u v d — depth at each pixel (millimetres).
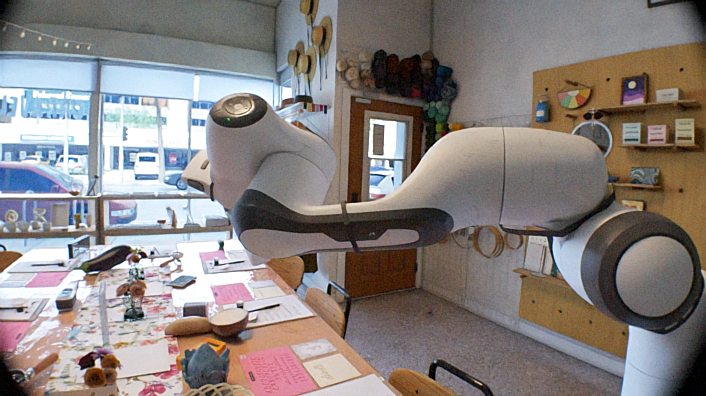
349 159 3297
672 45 1721
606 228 280
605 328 2084
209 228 4153
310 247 386
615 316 263
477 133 361
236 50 4570
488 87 3052
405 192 350
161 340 1036
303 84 3888
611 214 301
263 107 411
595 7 2179
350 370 942
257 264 565
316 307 1518
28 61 3417
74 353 891
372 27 3330
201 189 511
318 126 3500
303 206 377
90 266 1580
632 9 1957
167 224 4156
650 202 1879
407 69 3395
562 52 2425
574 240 326
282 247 382
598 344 2116
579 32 2299
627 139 1892
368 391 842
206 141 423
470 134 363
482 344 2551
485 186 336
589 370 2117
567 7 2365
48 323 1041
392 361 2308
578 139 331
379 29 3371
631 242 252
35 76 3476
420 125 3702
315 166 427
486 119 3076
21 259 1682
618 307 256
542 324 2502
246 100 413
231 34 4642
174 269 1775
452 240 3440
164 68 4162
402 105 3570
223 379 794
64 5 3604
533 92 2598
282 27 4633
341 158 3238
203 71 4492
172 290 1472
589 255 283
